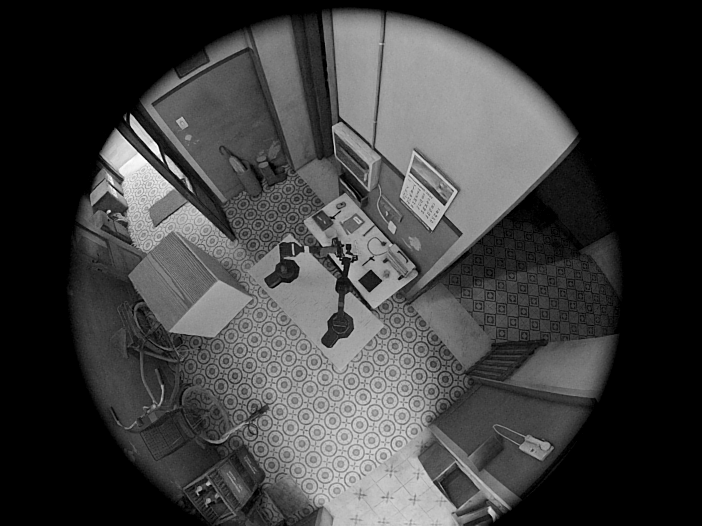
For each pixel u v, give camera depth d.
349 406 2.469
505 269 2.787
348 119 1.423
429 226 1.435
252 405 2.498
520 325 2.612
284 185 3.185
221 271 2.554
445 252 1.488
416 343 2.610
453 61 0.677
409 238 1.769
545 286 2.715
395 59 0.853
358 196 1.948
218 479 1.750
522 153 0.711
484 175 0.900
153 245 3.038
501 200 0.907
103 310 2.156
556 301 2.663
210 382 2.570
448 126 0.888
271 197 3.144
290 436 2.408
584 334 2.544
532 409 1.480
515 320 2.629
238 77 1.982
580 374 1.183
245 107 2.283
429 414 2.419
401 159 1.271
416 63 0.795
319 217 2.135
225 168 2.736
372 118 1.235
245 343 2.670
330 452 2.357
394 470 2.288
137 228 3.122
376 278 1.963
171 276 2.068
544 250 2.833
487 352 2.502
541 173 0.697
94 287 2.194
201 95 1.908
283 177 3.168
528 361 1.780
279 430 2.426
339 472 2.302
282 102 2.289
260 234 3.010
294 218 3.051
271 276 1.929
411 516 2.153
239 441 2.403
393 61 0.868
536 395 1.539
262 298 2.797
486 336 2.599
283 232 3.005
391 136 1.211
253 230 3.028
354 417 2.440
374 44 0.871
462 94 0.744
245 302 2.728
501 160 0.795
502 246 2.863
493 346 2.531
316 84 2.236
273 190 3.172
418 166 1.176
